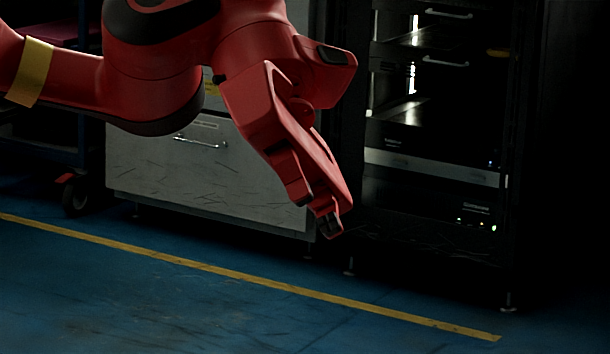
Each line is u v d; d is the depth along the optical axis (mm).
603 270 4510
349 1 4093
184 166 4541
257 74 1289
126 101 1451
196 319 4017
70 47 4741
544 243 4190
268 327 3985
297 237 4459
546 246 4211
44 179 5161
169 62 1399
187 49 1402
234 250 4552
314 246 4617
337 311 4114
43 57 1484
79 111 1495
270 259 4490
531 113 3933
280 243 4631
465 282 4152
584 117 4306
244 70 1305
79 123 4693
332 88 1428
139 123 1470
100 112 1490
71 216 4793
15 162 5341
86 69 1491
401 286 4318
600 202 4602
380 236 4220
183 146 4526
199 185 4530
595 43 4277
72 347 3800
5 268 4318
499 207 4011
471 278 4139
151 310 4063
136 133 1484
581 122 4289
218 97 4419
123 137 4633
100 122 4983
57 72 1481
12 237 4577
